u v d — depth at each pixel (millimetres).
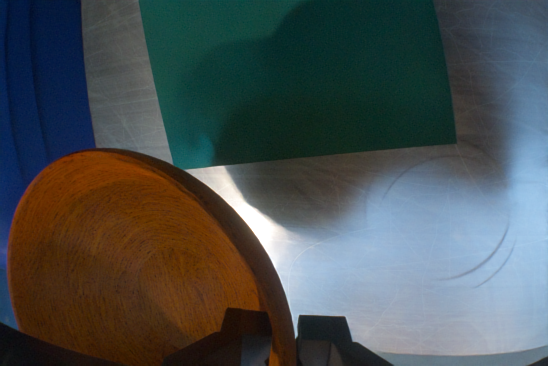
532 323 169
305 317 115
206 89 163
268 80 150
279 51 144
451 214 171
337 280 202
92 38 210
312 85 143
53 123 403
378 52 128
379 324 202
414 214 178
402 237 183
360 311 203
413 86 127
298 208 197
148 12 164
